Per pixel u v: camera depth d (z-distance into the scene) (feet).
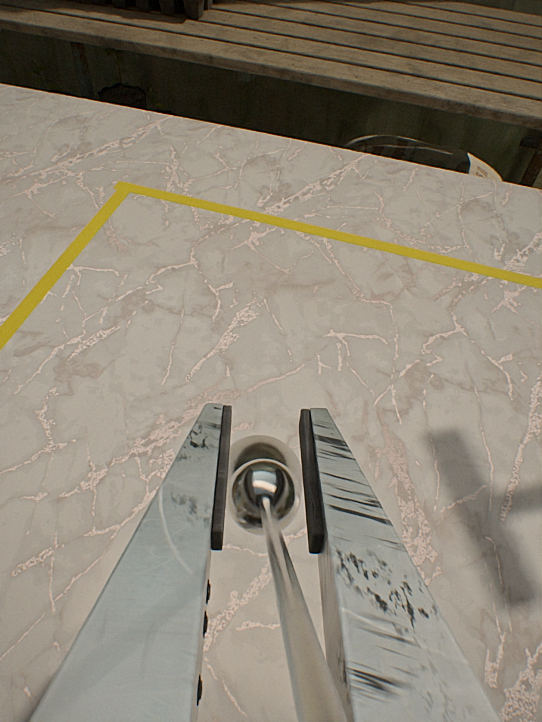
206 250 2.168
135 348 1.818
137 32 3.046
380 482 1.537
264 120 5.595
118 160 2.575
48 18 3.139
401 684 0.201
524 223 2.397
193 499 0.279
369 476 1.548
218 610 1.295
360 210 2.398
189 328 1.888
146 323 1.894
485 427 1.676
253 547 1.399
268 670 1.216
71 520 1.422
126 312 1.924
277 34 3.147
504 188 2.577
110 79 5.800
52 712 0.185
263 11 3.368
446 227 2.347
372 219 2.358
